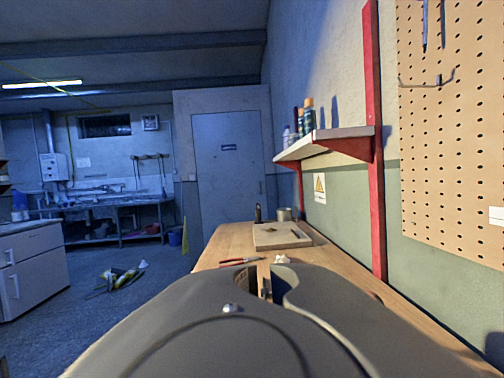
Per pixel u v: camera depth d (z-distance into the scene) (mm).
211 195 2035
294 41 1053
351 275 506
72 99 3039
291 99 1213
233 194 2044
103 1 1489
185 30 1842
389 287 443
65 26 1686
